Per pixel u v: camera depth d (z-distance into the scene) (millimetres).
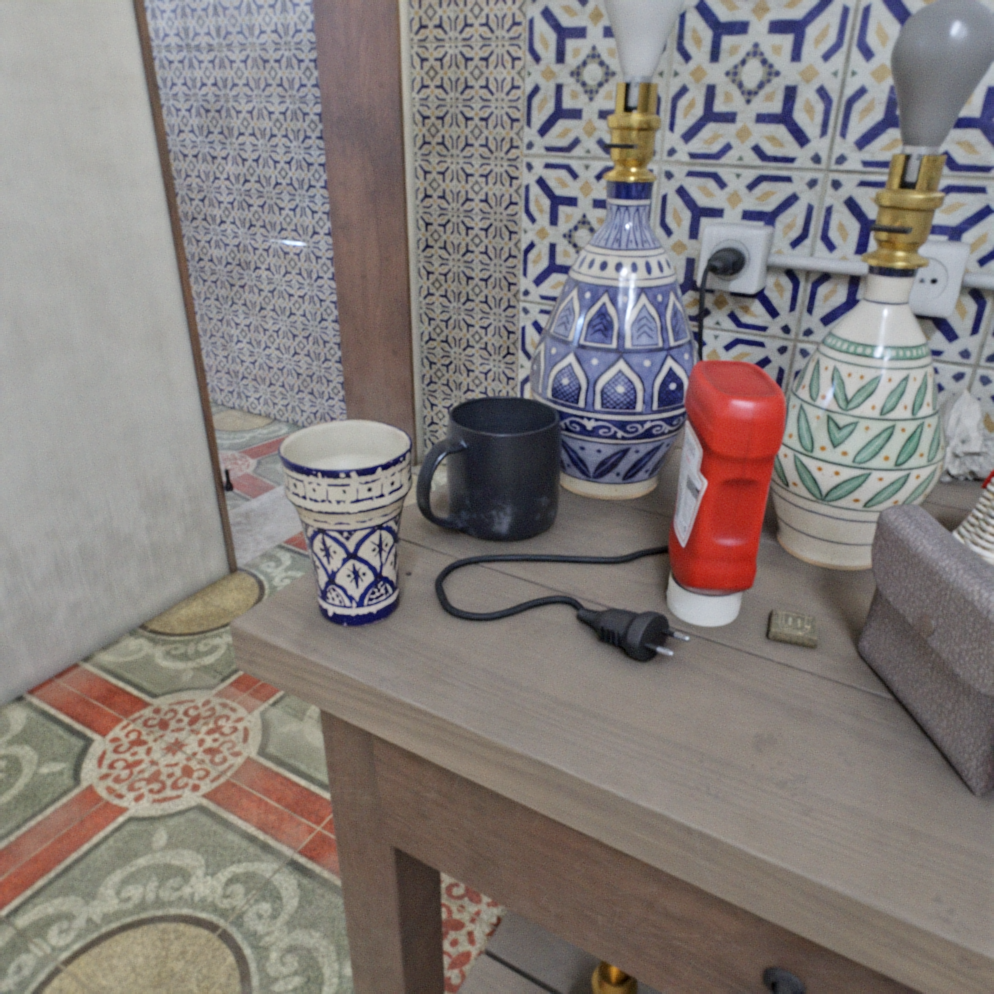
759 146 778
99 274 1579
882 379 509
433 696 442
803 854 352
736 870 362
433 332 2558
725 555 465
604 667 469
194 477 1910
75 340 1567
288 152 2577
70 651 1722
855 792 386
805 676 465
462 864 506
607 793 385
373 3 2149
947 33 436
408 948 636
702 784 388
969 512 663
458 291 2450
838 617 520
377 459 511
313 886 1254
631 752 407
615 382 599
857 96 721
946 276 706
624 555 578
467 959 1152
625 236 597
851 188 752
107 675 1704
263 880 1262
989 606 365
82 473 1648
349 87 2286
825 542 563
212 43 2565
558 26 831
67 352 1559
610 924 453
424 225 2420
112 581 1774
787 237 796
